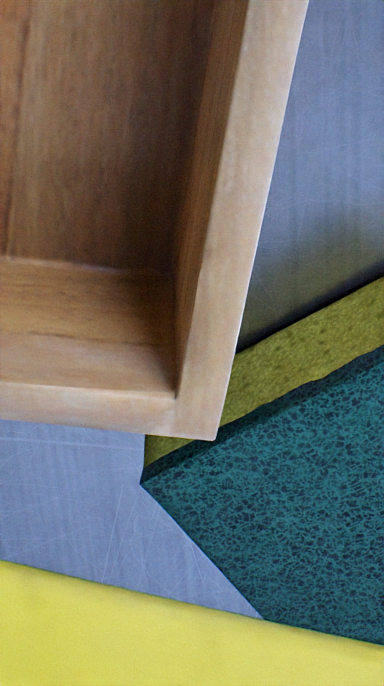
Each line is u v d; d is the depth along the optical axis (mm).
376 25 306
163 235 319
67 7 288
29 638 54
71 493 374
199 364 288
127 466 369
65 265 322
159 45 294
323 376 324
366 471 332
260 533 342
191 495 335
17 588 56
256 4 246
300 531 342
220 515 339
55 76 296
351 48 308
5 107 300
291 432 325
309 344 335
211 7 290
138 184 312
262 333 349
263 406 327
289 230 333
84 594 58
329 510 338
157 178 311
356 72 312
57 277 318
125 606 58
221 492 335
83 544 384
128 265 323
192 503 337
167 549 386
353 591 353
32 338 300
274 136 260
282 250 336
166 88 299
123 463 369
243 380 340
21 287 313
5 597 56
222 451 328
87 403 291
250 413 328
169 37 293
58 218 315
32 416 292
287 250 336
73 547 384
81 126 303
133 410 293
